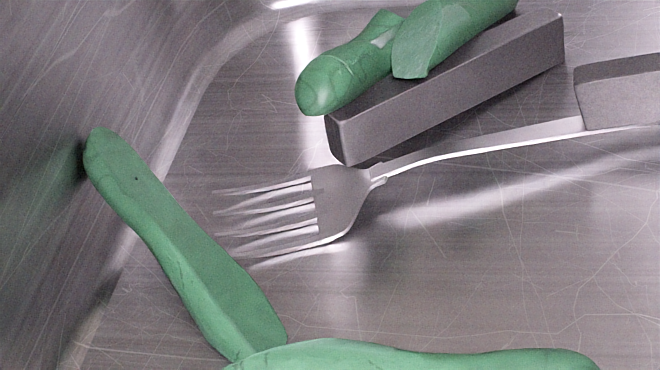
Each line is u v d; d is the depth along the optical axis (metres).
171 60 0.464
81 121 0.406
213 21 0.486
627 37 0.442
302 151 0.436
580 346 0.350
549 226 0.385
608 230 0.379
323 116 0.412
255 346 0.368
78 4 0.407
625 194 0.388
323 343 0.342
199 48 0.482
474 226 0.392
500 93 0.435
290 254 0.401
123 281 0.409
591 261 0.371
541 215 0.389
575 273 0.369
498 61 0.424
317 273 0.393
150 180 0.398
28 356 0.371
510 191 0.400
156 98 0.452
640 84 0.384
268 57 0.480
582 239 0.378
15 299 0.367
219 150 0.446
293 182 0.423
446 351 0.359
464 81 0.421
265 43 0.487
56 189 0.391
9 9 0.371
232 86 0.472
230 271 0.384
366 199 0.412
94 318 0.398
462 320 0.366
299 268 0.396
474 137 0.405
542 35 0.429
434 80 0.414
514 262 0.378
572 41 0.447
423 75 0.383
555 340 0.353
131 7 0.439
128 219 0.393
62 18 0.398
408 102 0.413
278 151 0.439
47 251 0.384
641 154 0.399
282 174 0.430
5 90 0.368
